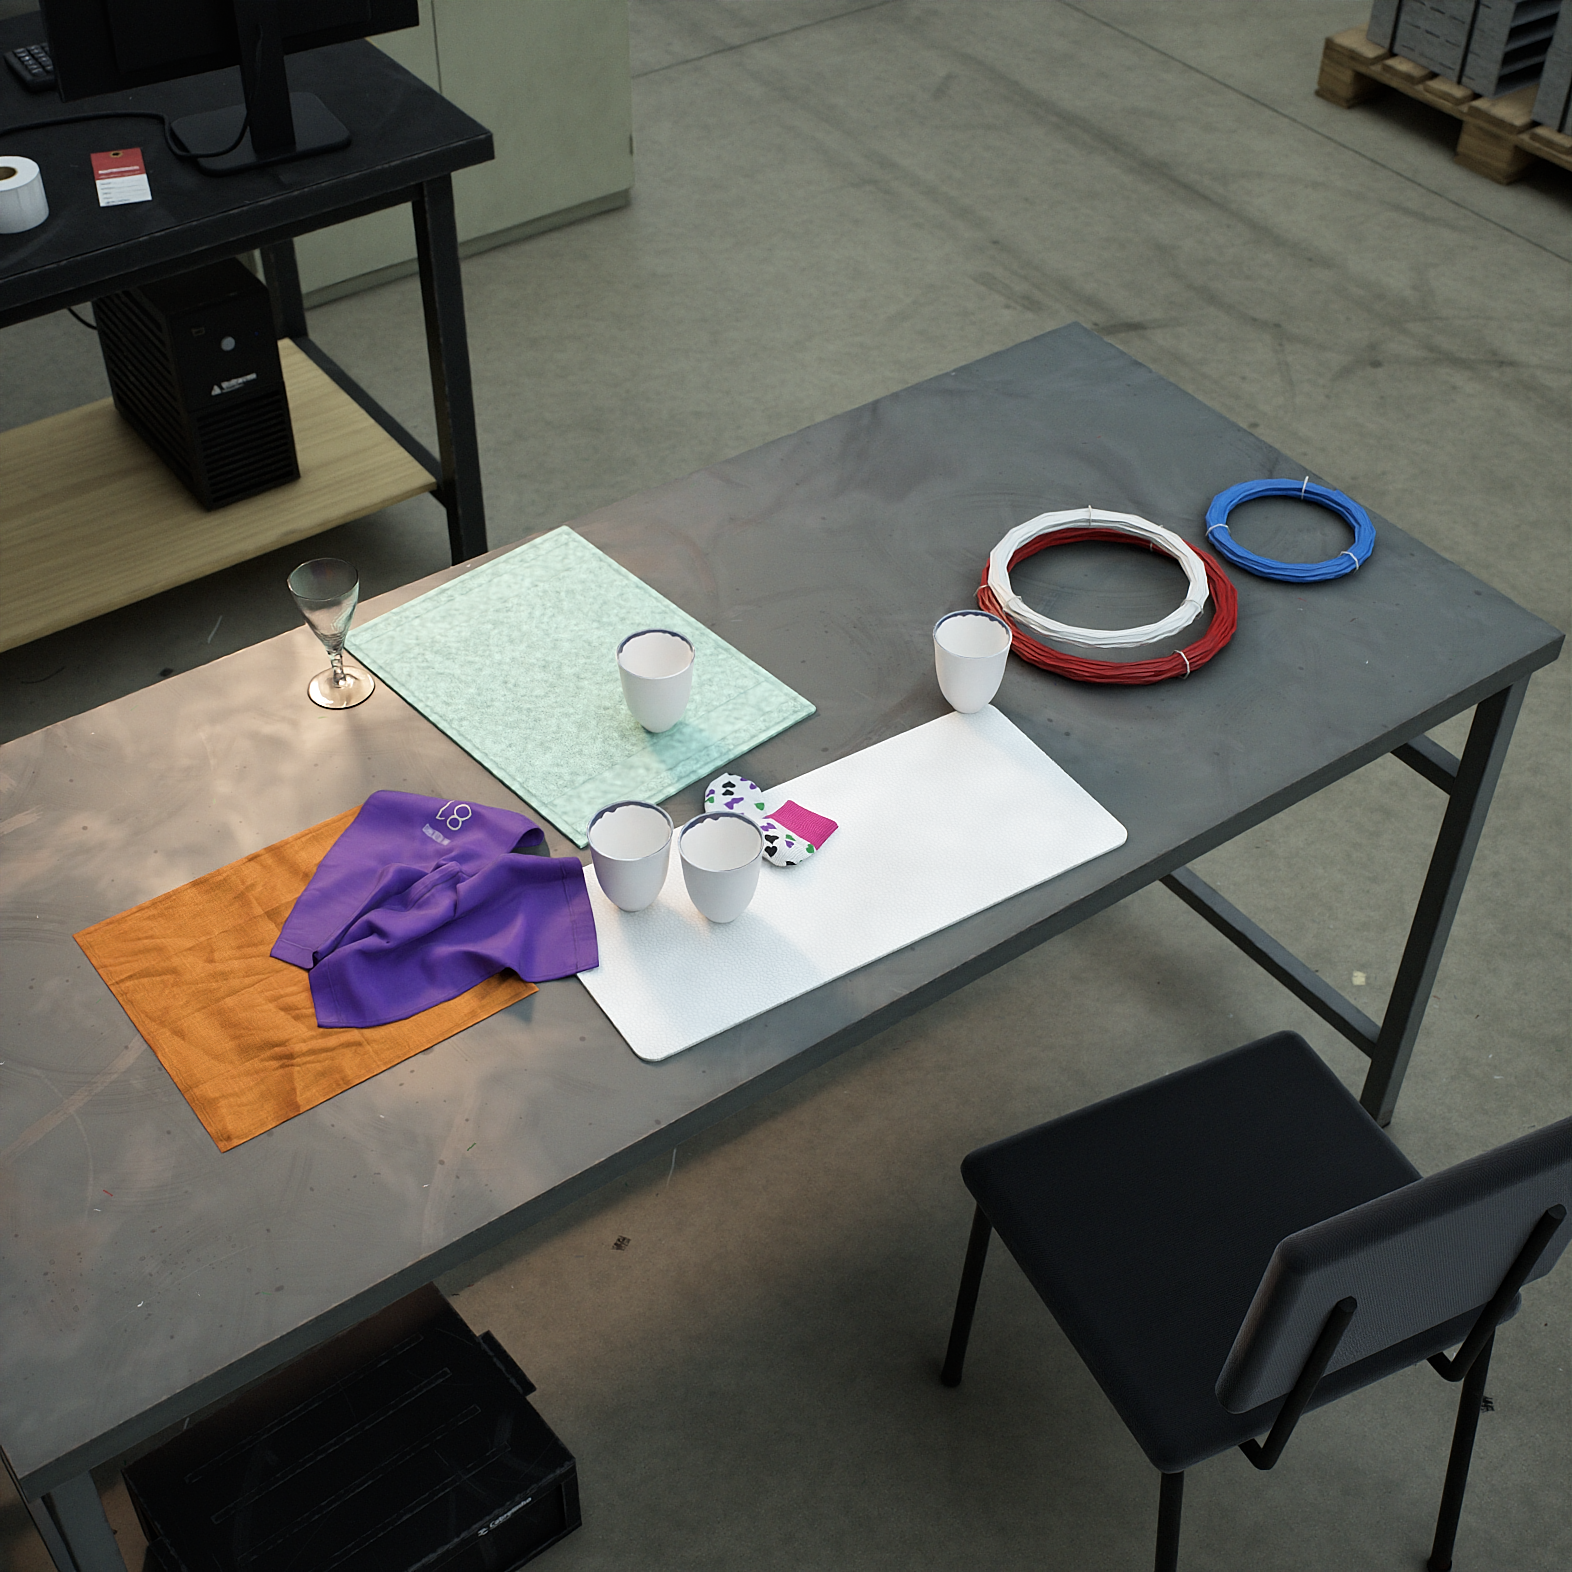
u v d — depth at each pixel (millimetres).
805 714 2270
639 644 2228
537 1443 2425
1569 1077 3019
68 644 3700
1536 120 4848
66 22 2993
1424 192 4905
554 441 4157
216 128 3224
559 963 2009
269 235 3194
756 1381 2661
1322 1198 2291
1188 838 2142
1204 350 4408
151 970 2005
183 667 3657
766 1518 2528
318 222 3230
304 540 3921
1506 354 4403
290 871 2101
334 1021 1958
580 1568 2482
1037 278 4616
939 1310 2737
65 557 3551
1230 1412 1990
